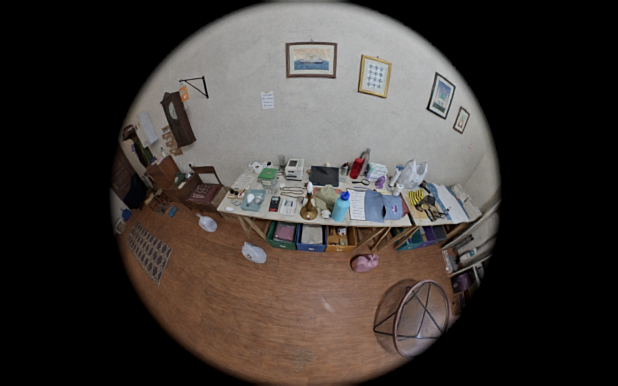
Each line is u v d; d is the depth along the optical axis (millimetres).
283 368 425
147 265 809
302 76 656
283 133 1040
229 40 381
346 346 596
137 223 1276
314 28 367
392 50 375
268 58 555
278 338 679
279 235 1339
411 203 899
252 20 279
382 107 745
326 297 1002
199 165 1386
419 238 1173
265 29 362
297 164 1064
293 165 1052
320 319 837
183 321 530
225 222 1617
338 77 645
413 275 1017
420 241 1142
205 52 402
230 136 1072
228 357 406
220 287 983
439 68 296
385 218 772
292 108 867
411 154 982
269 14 258
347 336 678
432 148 858
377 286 1023
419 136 823
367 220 801
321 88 727
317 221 814
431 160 957
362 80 617
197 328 544
